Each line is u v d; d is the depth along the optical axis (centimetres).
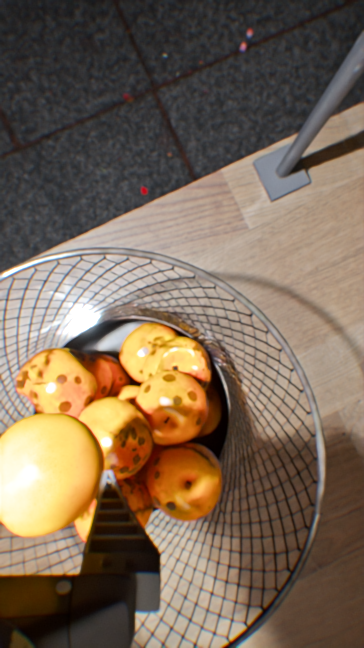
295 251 72.2
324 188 72.5
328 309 72.2
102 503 27.0
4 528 70.3
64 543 70.5
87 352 70.5
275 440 71.7
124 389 61.2
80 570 21.9
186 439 54.1
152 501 58.1
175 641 70.8
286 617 71.3
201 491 51.3
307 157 72.5
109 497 28.1
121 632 20.0
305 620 71.4
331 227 72.4
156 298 71.5
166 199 71.8
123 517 26.1
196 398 53.6
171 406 52.4
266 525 71.5
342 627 71.6
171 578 70.9
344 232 72.5
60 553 70.5
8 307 70.8
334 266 72.4
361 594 71.7
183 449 52.9
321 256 72.3
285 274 72.1
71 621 18.8
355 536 71.8
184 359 59.4
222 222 72.0
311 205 72.4
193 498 51.1
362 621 71.7
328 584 71.6
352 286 72.4
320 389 72.0
